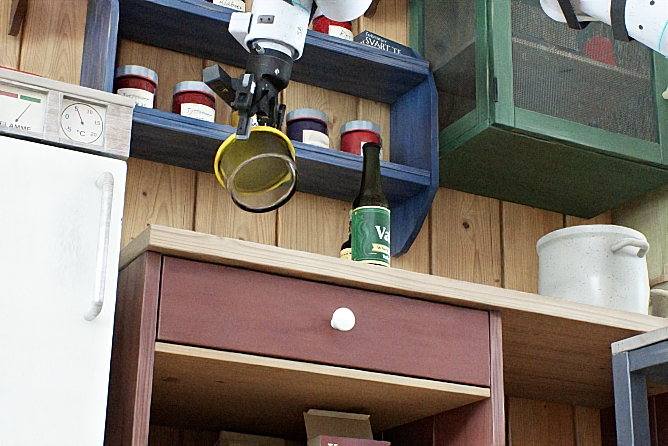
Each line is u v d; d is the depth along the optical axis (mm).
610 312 2040
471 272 2610
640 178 2566
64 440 1497
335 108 2573
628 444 1580
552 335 2094
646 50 2589
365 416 2004
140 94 2221
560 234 2191
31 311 1525
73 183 1601
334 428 1976
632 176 2557
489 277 2629
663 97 2558
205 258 1742
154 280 1701
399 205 2517
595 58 2694
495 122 2328
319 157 2317
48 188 1583
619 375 1618
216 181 2390
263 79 2026
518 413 2558
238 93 1990
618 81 2524
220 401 1978
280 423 2142
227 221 2375
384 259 1914
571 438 2608
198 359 1715
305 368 1773
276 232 2429
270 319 1766
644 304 2165
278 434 2241
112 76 2158
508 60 2388
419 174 2415
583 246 2164
